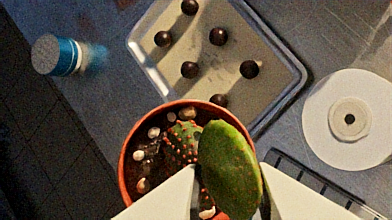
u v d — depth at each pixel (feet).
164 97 2.152
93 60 2.475
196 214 0.373
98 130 2.411
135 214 0.325
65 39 2.449
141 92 2.287
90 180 6.530
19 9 2.830
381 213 1.665
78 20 2.560
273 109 1.865
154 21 2.271
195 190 0.406
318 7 1.856
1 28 7.878
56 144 6.948
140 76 2.299
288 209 0.333
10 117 7.549
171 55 2.196
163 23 2.238
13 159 7.416
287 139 1.873
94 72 2.463
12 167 7.410
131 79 2.327
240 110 1.980
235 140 0.395
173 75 2.179
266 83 1.929
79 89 2.509
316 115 1.674
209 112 0.701
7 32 7.786
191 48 2.140
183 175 0.429
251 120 1.949
